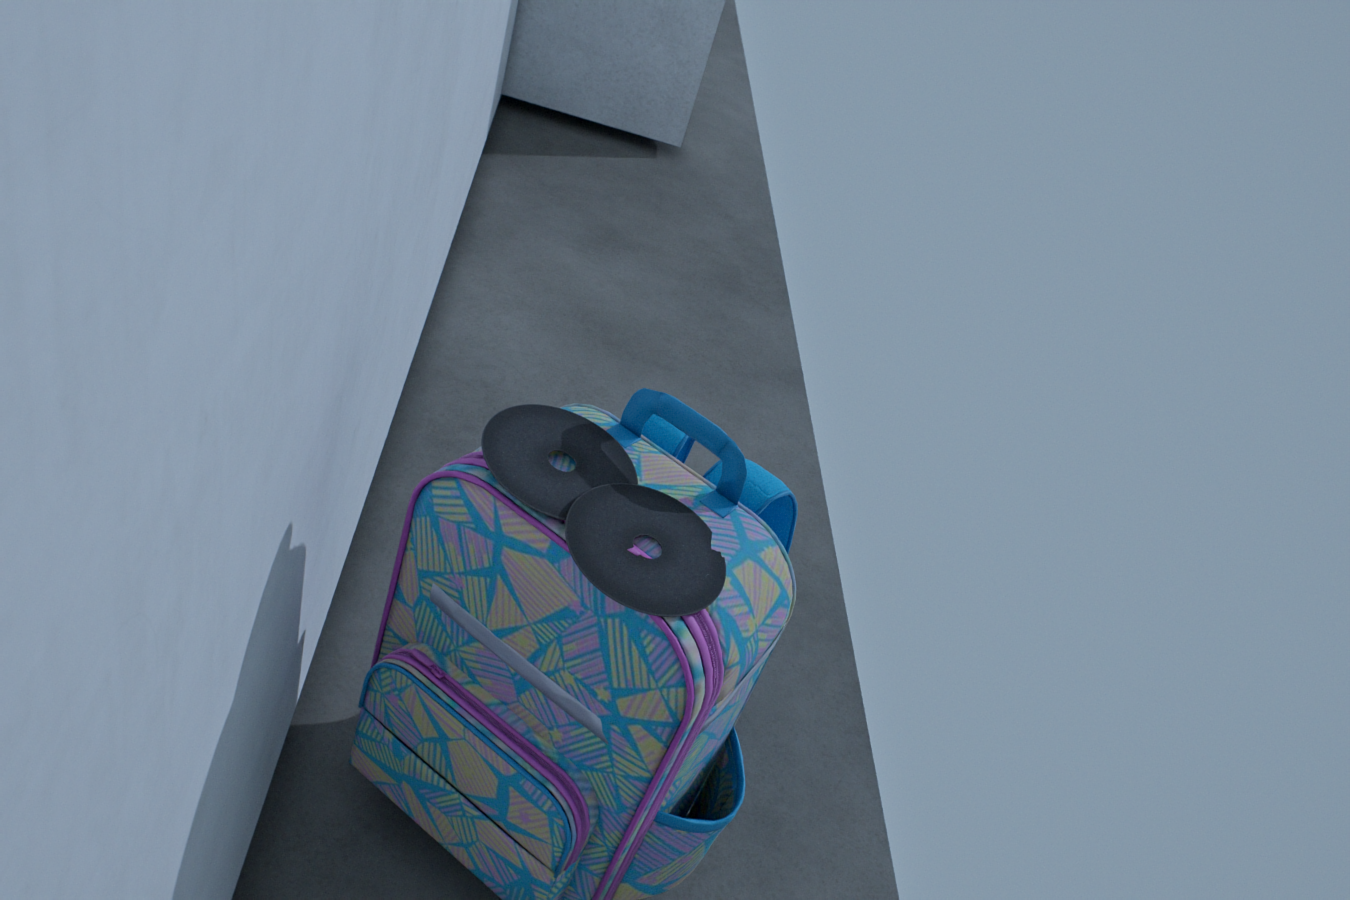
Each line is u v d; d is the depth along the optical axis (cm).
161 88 32.7
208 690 59.7
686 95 235.1
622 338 178.2
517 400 156.0
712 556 77.5
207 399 45.9
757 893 106.6
